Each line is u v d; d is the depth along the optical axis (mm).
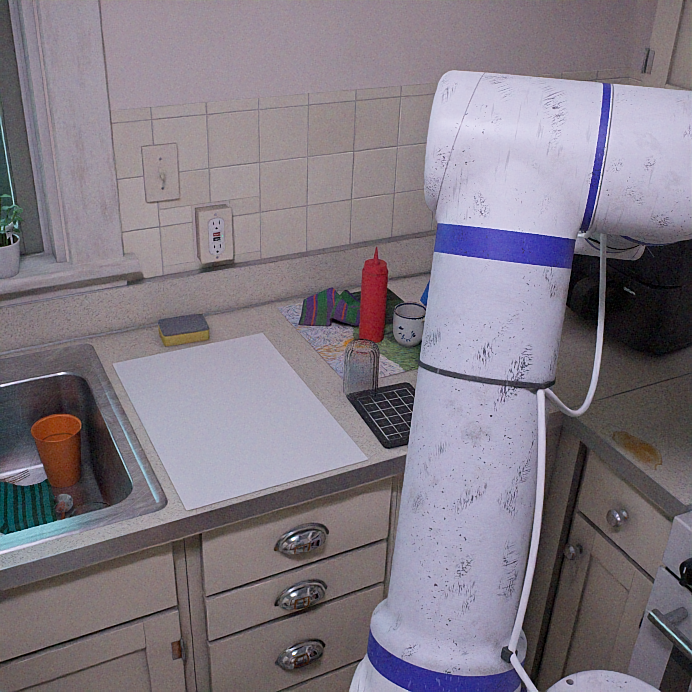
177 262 1808
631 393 1660
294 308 1916
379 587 1646
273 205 1849
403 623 825
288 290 1945
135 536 1280
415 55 1841
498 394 770
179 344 1760
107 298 1753
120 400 1577
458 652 798
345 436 1501
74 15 1483
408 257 2057
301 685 1681
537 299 764
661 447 1509
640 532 1527
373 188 1944
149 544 1299
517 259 754
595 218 762
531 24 1938
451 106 752
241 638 1535
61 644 1363
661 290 1679
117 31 1545
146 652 1449
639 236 782
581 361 1760
